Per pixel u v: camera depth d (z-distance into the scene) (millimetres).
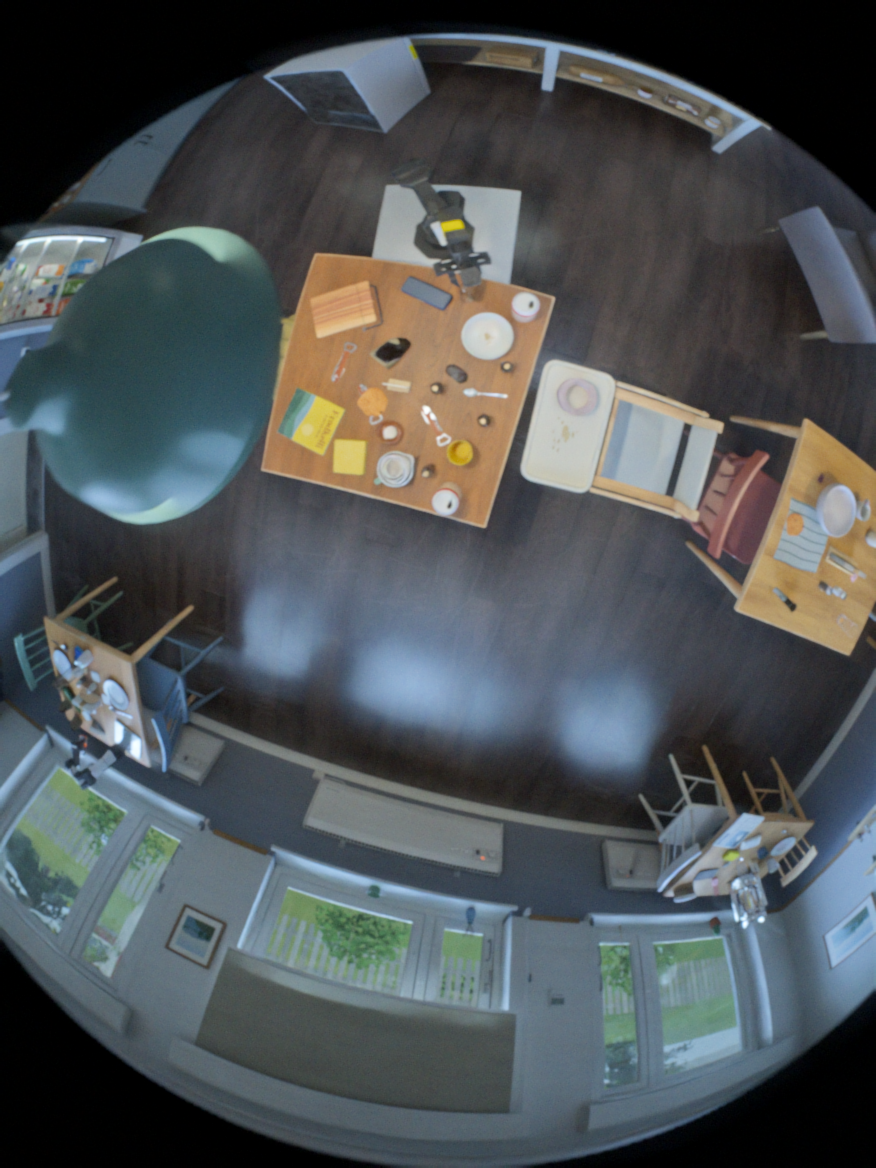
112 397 239
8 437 1807
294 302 1901
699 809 2441
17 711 2172
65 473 274
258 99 1135
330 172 1551
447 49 839
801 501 1401
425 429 1446
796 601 1562
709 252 1595
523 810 3117
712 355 1845
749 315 1711
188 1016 1144
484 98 1261
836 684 2529
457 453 1467
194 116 998
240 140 1356
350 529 2381
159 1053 787
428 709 2800
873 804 2006
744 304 1690
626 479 1637
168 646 2808
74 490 293
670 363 1898
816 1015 1146
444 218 872
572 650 2563
